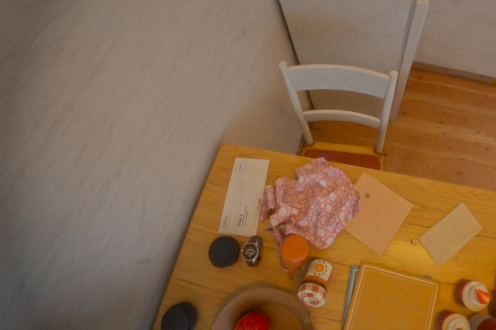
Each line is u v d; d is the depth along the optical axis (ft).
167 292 1.637
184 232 1.840
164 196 1.585
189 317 1.490
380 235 1.800
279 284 1.679
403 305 1.614
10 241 0.821
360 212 1.859
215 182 1.939
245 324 1.381
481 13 3.798
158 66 1.352
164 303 1.610
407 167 4.575
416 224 1.841
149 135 1.387
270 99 2.981
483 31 4.119
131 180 1.315
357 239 1.799
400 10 2.391
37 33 0.798
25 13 0.755
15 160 0.805
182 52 1.505
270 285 1.675
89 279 1.143
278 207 1.760
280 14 2.739
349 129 4.843
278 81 3.100
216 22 1.752
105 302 1.244
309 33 2.930
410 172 4.541
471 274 1.712
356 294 1.638
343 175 1.925
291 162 2.006
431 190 1.934
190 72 1.614
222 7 1.776
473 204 1.896
